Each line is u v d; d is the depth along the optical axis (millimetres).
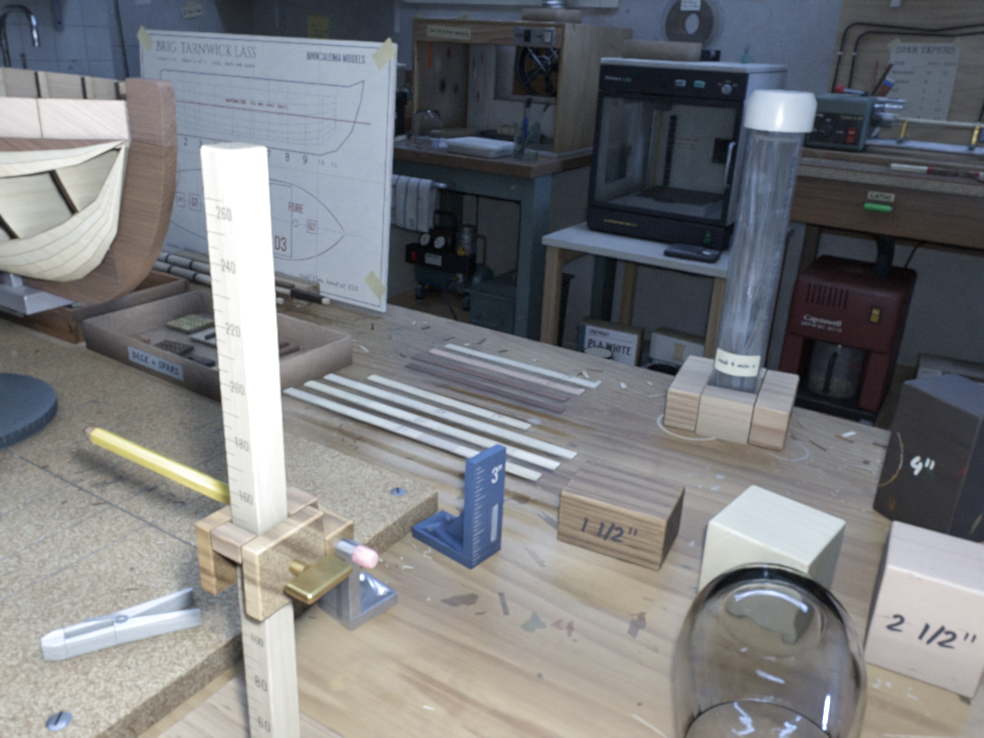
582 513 520
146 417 637
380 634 446
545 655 436
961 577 411
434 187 2271
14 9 2335
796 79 2285
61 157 396
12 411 606
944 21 2039
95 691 376
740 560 466
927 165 1726
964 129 2082
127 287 437
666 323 2711
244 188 237
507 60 2582
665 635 455
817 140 1851
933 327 2281
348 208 928
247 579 272
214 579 284
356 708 397
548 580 497
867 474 639
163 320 876
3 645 401
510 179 2168
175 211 1089
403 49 2952
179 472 344
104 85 529
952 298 2234
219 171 235
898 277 1947
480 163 2163
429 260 2616
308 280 978
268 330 258
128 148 401
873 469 647
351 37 3060
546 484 603
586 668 429
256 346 255
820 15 2207
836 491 612
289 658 306
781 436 663
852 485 622
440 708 399
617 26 2511
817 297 1922
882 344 1873
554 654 437
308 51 909
